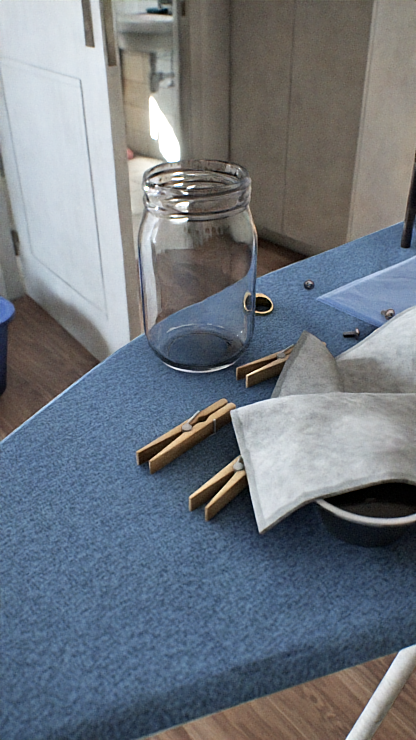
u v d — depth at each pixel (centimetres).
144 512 33.2
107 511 33.3
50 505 33.7
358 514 29.2
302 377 39.8
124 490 34.6
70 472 35.9
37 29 164.4
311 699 112.6
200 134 272.3
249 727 108.7
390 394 37.3
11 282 243.4
